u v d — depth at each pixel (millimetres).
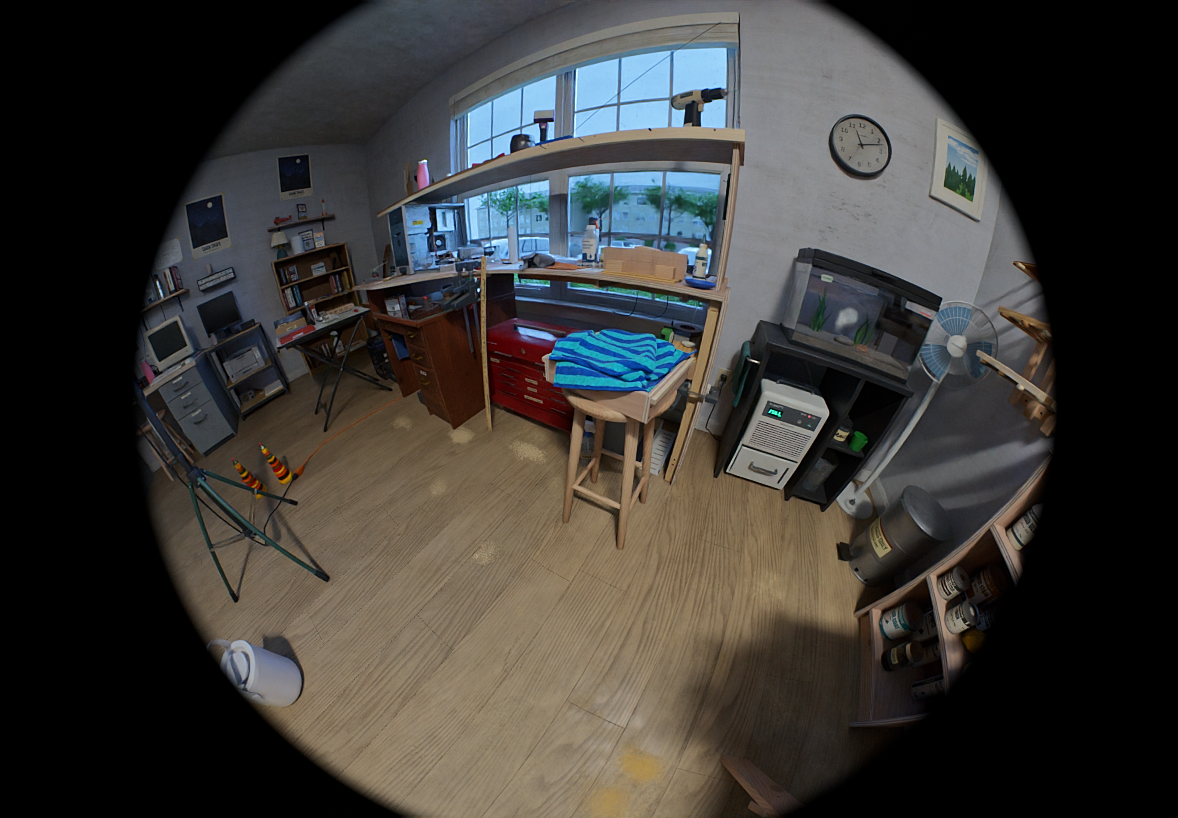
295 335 949
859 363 662
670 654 559
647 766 285
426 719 332
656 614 671
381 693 351
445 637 555
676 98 579
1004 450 257
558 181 1170
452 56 762
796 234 786
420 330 1071
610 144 672
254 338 1355
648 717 405
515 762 284
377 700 329
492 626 614
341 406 1510
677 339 955
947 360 475
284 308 1493
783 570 745
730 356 1194
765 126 607
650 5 410
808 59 340
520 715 400
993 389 334
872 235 611
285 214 1224
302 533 698
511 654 549
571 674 515
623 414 551
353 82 637
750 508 1003
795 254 828
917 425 755
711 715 387
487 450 1276
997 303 295
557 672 517
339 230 1806
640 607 694
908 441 799
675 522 969
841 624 515
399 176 1570
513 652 555
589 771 278
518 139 846
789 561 771
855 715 241
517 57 752
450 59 787
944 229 399
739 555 826
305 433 1224
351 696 305
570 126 997
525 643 583
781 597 660
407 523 876
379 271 2429
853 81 304
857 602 559
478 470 1161
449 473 1128
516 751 311
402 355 1502
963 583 205
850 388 713
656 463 1243
